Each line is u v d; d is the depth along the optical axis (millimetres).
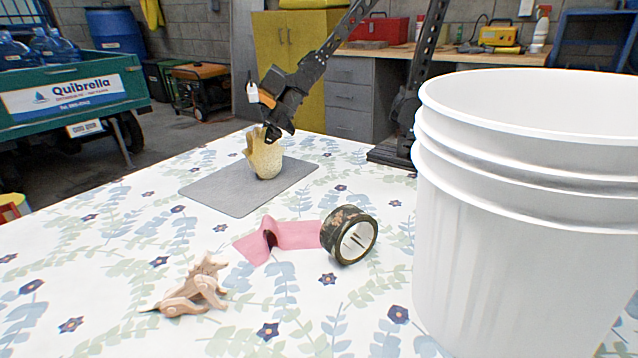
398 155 992
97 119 2352
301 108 3161
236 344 505
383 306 557
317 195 885
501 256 356
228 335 519
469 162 339
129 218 819
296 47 2902
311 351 490
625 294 364
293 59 2975
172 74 3863
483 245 365
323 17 2635
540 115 528
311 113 3116
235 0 3478
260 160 924
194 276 532
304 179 968
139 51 4505
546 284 349
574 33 2145
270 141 899
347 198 866
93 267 669
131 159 2931
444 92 500
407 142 943
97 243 737
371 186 917
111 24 4193
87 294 606
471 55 1985
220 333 523
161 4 4347
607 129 472
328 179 962
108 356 497
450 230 395
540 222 309
